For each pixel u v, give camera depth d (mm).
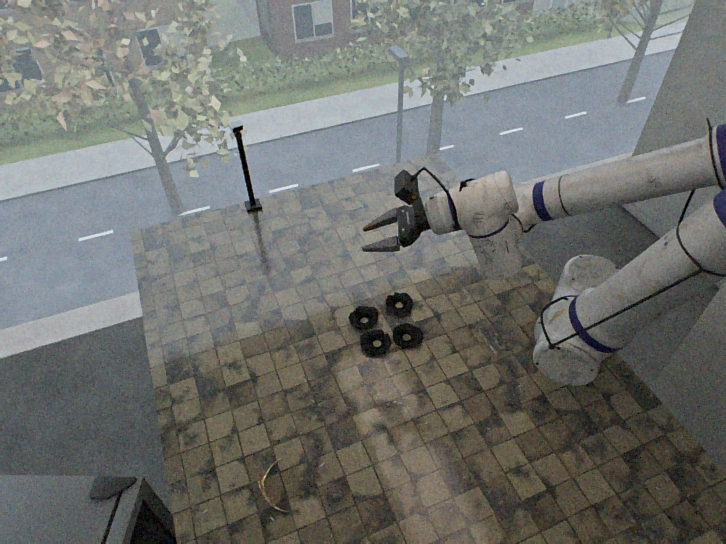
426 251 1890
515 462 1350
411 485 1312
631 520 1249
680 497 1285
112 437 2353
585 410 1449
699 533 1228
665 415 1436
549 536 1227
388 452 1371
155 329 1658
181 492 1306
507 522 1249
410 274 1812
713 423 1905
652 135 3047
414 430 1413
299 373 1541
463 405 1463
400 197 1162
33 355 2665
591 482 1312
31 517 1293
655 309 1096
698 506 1270
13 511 1303
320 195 2120
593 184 1162
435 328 1650
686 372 1955
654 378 2535
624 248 3158
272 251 1898
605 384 1505
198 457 1367
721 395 1837
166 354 1592
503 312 1691
